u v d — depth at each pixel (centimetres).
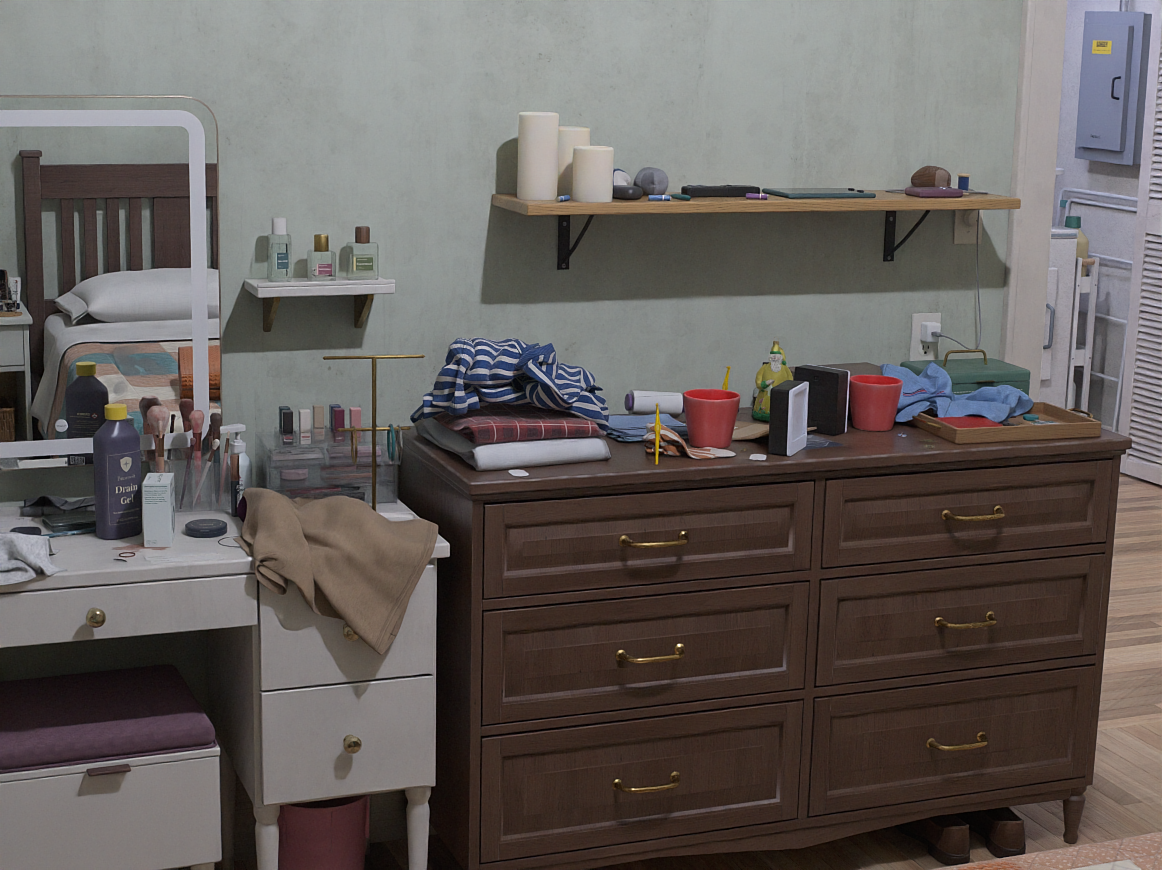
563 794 342.5
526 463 333.0
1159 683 487.9
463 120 360.4
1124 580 580.1
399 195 358.9
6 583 297.8
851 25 385.5
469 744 334.1
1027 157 405.0
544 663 335.8
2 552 301.5
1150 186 693.9
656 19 370.2
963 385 387.7
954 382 386.9
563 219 371.3
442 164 360.7
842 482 350.1
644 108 373.1
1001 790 378.4
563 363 350.6
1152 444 702.3
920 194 378.6
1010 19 398.6
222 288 350.4
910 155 396.6
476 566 327.3
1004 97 401.9
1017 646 372.3
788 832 362.4
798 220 390.2
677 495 338.3
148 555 313.3
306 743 323.1
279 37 344.7
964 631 367.1
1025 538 367.6
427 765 332.2
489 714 333.8
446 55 356.6
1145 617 543.4
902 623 361.4
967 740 372.7
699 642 346.2
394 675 326.4
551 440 336.9
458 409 337.8
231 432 347.4
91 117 329.3
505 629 331.6
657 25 370.5
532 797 340.4
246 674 324.6
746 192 370.8
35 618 302.0
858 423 371.2
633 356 383.1
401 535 326.7
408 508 347.7
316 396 361.1
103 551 315.0
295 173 350.9
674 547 340.6
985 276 409.2
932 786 371.8
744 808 357.1
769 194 378.1
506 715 335.1
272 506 321.4
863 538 355.2
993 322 412.4
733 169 382.6
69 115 327.9
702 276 385.0
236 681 334.0
